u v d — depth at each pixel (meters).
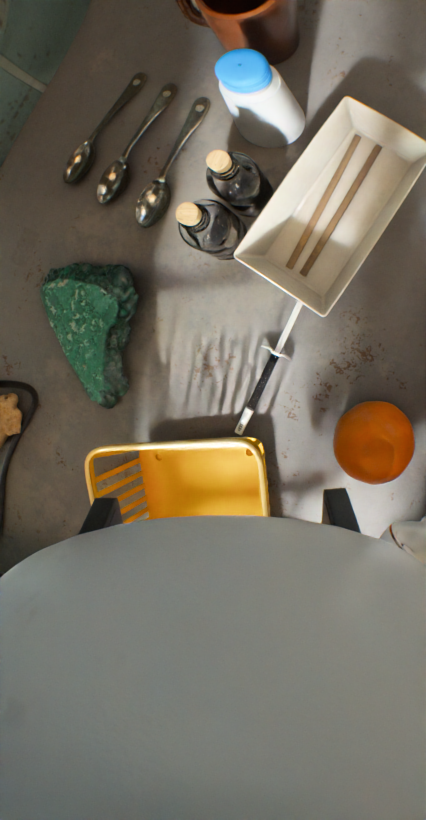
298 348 0.386
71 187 0.425
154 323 0.421
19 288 0.461
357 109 0.306
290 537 0.052
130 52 0.379
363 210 0.347
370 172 0.338
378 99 0.320
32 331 0.464
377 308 0.360
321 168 0.347
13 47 0.365
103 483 0.466
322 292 0.370
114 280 0.380
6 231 0.457
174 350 0.420
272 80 0.271
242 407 0.409
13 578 0.053
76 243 0.433
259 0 0.315
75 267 0.409
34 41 0.379
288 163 0.360
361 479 0.343
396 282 0.351
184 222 0.295
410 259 0.344
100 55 0.389
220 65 0.258
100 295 0.388
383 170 0.334
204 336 0.409
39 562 0.054
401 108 0.315
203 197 0.388
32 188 0.439
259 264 0.363
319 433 0.392
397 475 0.337
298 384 0.391
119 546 0.052
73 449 0.470
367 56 0.313
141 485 0.433
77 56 0.397
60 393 0.464
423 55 0.298
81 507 0.479
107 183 0.408
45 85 0.437
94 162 0.413
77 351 0.423
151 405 0.435
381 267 0.353
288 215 0.363
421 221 0.334
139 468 0.450
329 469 0.394
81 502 0.478
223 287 0.397
